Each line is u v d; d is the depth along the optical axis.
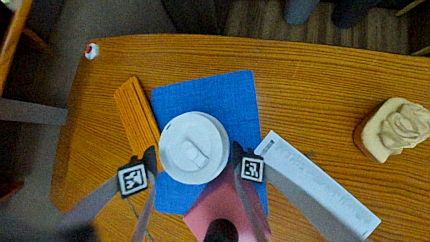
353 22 0.786
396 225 0.175
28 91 0.324
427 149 0.175
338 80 0.224
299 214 0.218
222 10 0.874
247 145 0.251
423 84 0.185
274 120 0.246
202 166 0.132
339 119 0.218
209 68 0.292
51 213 0.436
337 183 0.207
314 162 0.221
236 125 0.261
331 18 0.879
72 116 0.404
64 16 0.370
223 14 0.915
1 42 0.200
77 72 0.425
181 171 0.135
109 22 0.520
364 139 0.183
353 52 0.221
